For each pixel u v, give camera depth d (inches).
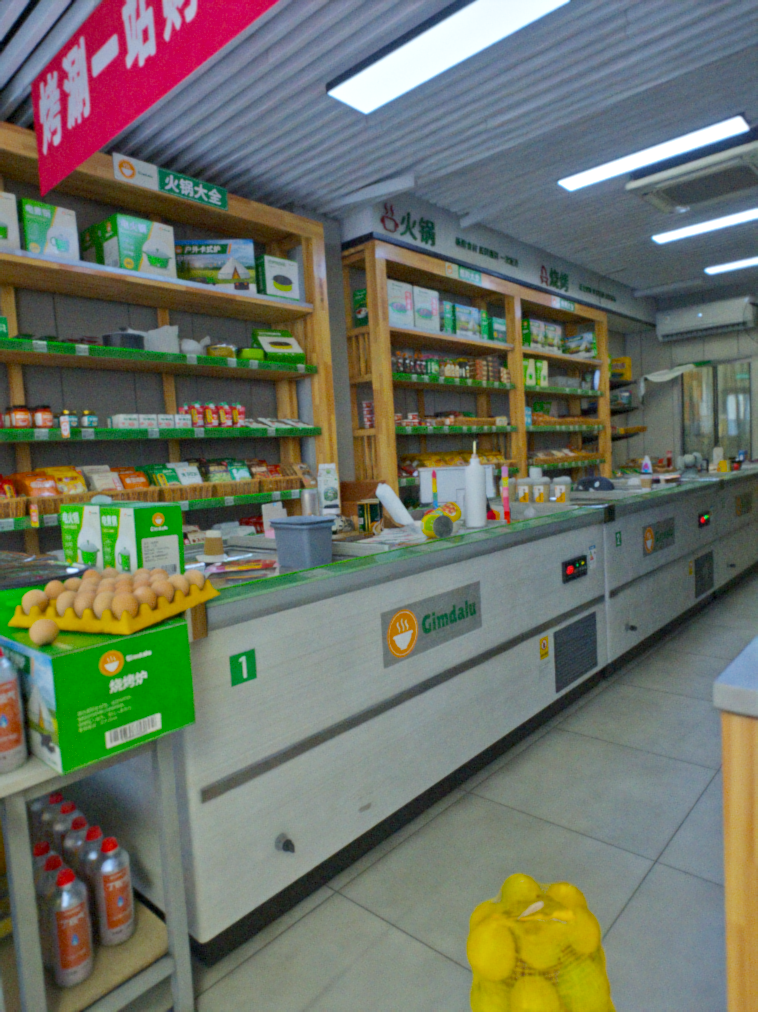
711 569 164.05
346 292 190.62
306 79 114.84
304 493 100.25
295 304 158.64
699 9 103.47
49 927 48.45
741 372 477.27
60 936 46.50
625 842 70.10
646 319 337.17
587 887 63.33
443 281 221.01
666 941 55.91
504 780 84.77
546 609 98.35
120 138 131.63
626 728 98.07
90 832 52.67
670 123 153.91
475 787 83.44
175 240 154.00
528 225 218.90
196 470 143.62
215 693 54.35
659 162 179.38
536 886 42.08
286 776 60.18
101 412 140.87
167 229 133.52
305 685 61.88
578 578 106.65
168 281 133.05
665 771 84.65
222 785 54.55
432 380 200.36
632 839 70.56
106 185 132.11
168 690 45.96
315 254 161.93
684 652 131.49
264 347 157.19
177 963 49.64
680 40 109.43
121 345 127.44
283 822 59.94
